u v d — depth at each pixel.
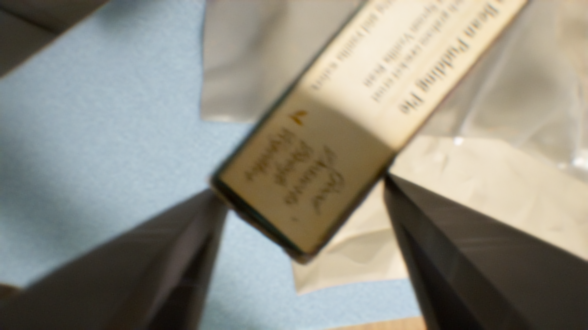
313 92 0.098
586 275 0.061
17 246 0.393
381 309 0.367
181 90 0.376
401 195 0.103
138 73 0.378
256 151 0.098
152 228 0.088
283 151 0.098
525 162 0.353
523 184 0.353
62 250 0.389
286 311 0.374
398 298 0.365
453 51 0.096
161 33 0.376
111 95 0.381
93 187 0.385
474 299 0.068
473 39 0.095
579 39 0.346
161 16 0.375
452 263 0.075
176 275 0.085
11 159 0.391
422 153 0.359
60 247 0.389
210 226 0.106
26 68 0.387
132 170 0.381
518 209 0.354
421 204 0.093
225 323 0.379
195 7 0.372
